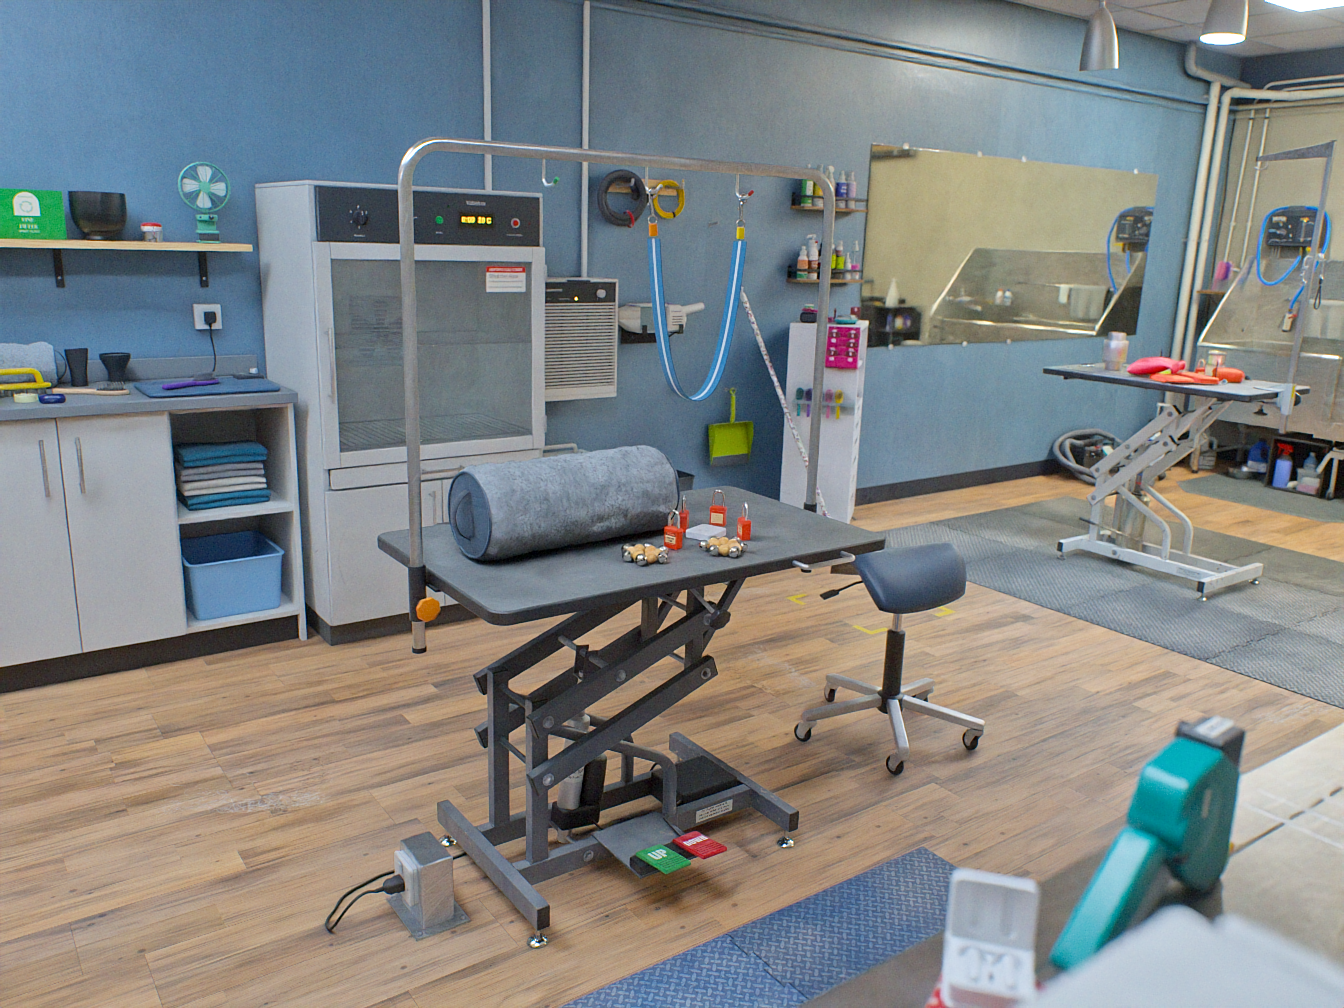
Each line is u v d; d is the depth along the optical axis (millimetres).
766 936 2202
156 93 3488
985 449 6440
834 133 5206
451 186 4138
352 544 3580
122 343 3591
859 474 5842
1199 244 7321
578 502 2171
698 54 4657
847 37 5074
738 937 2196
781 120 5000
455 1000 2005
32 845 2456
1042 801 2797
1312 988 351
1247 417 6683
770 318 5226
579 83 4358
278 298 3651
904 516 5687
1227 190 7315
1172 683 3592
